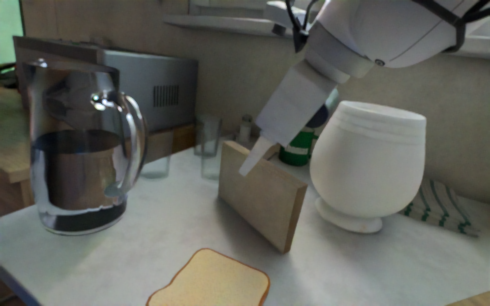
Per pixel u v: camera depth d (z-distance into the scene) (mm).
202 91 942
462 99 602
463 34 174
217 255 322
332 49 243
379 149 366
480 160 614
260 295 276
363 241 414
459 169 637
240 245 365
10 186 520
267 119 284
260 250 361
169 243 349
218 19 744
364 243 409
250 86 847
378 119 366
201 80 932
